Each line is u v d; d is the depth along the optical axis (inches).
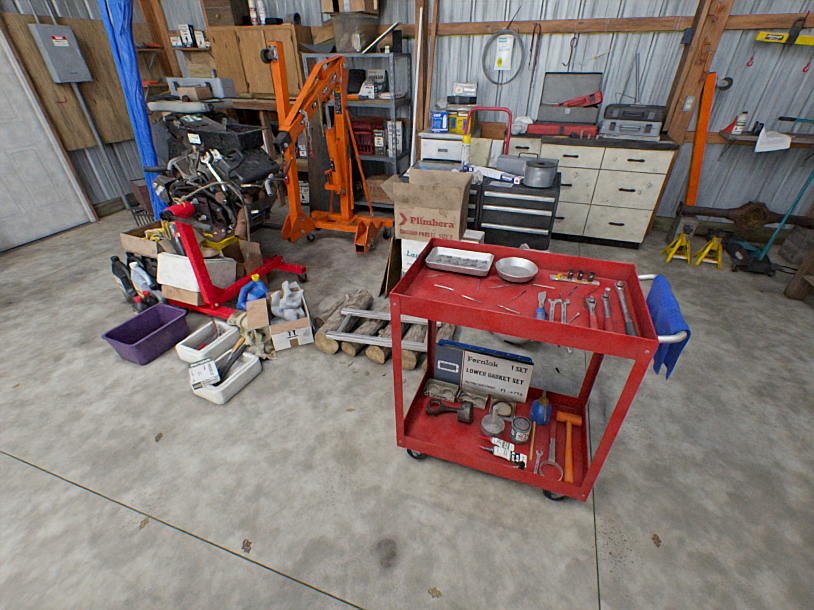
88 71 144.21
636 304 46.30
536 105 140.02
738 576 49.97
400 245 104.82
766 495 59.14
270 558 51.91
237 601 47.82
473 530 54.90
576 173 124.53
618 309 47.02
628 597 48.06
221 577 50.03
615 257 128.87
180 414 72.83
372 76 150.26
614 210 126.72
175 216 77.24
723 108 123.46
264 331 91.00
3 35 122.69
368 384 79.35
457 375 70.88
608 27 120.99
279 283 114.73
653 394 76.80
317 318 94.05
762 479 61.37
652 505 57.87
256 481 61.31
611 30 121.14
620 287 50.17
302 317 94.89
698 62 112.53
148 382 80.01
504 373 66.88
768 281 114.95
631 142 114.28
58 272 120.97
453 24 133.90
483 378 69.14
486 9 129.85
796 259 124.07
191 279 90.31
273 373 82.18
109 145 160.92
